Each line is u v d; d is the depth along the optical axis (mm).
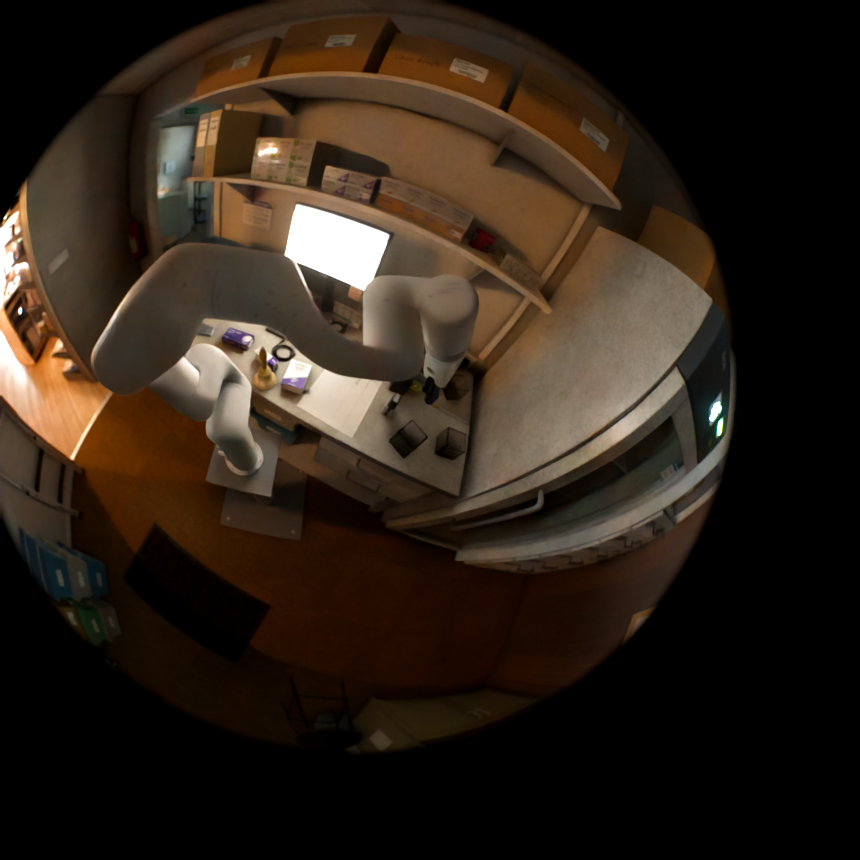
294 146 527
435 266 866
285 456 1344
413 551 1276
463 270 825
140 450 1148
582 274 496
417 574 1168
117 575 516
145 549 764
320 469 1354
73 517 541
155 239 1434
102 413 1138
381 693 448
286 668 542
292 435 1222
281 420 1169
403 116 481
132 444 1142
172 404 325
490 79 156
